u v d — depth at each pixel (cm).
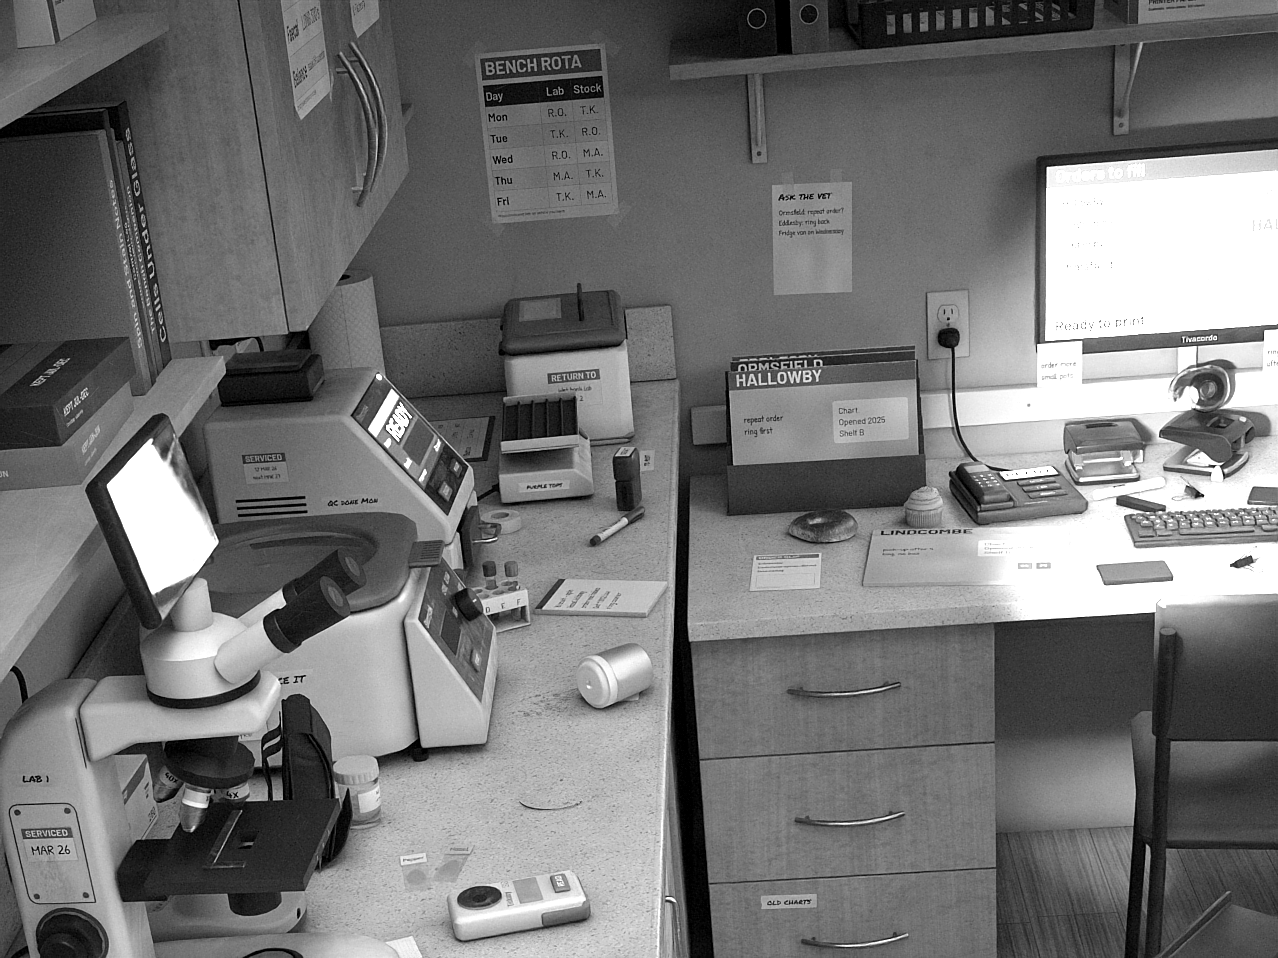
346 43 239.8
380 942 187.7
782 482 346.5
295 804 180.8
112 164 190.1
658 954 193.8
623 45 339.9
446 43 340.7
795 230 351.6
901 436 344.5
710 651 317.1
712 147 346.4
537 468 307.9
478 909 197.8
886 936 337.4
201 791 170.3
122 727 168.2
